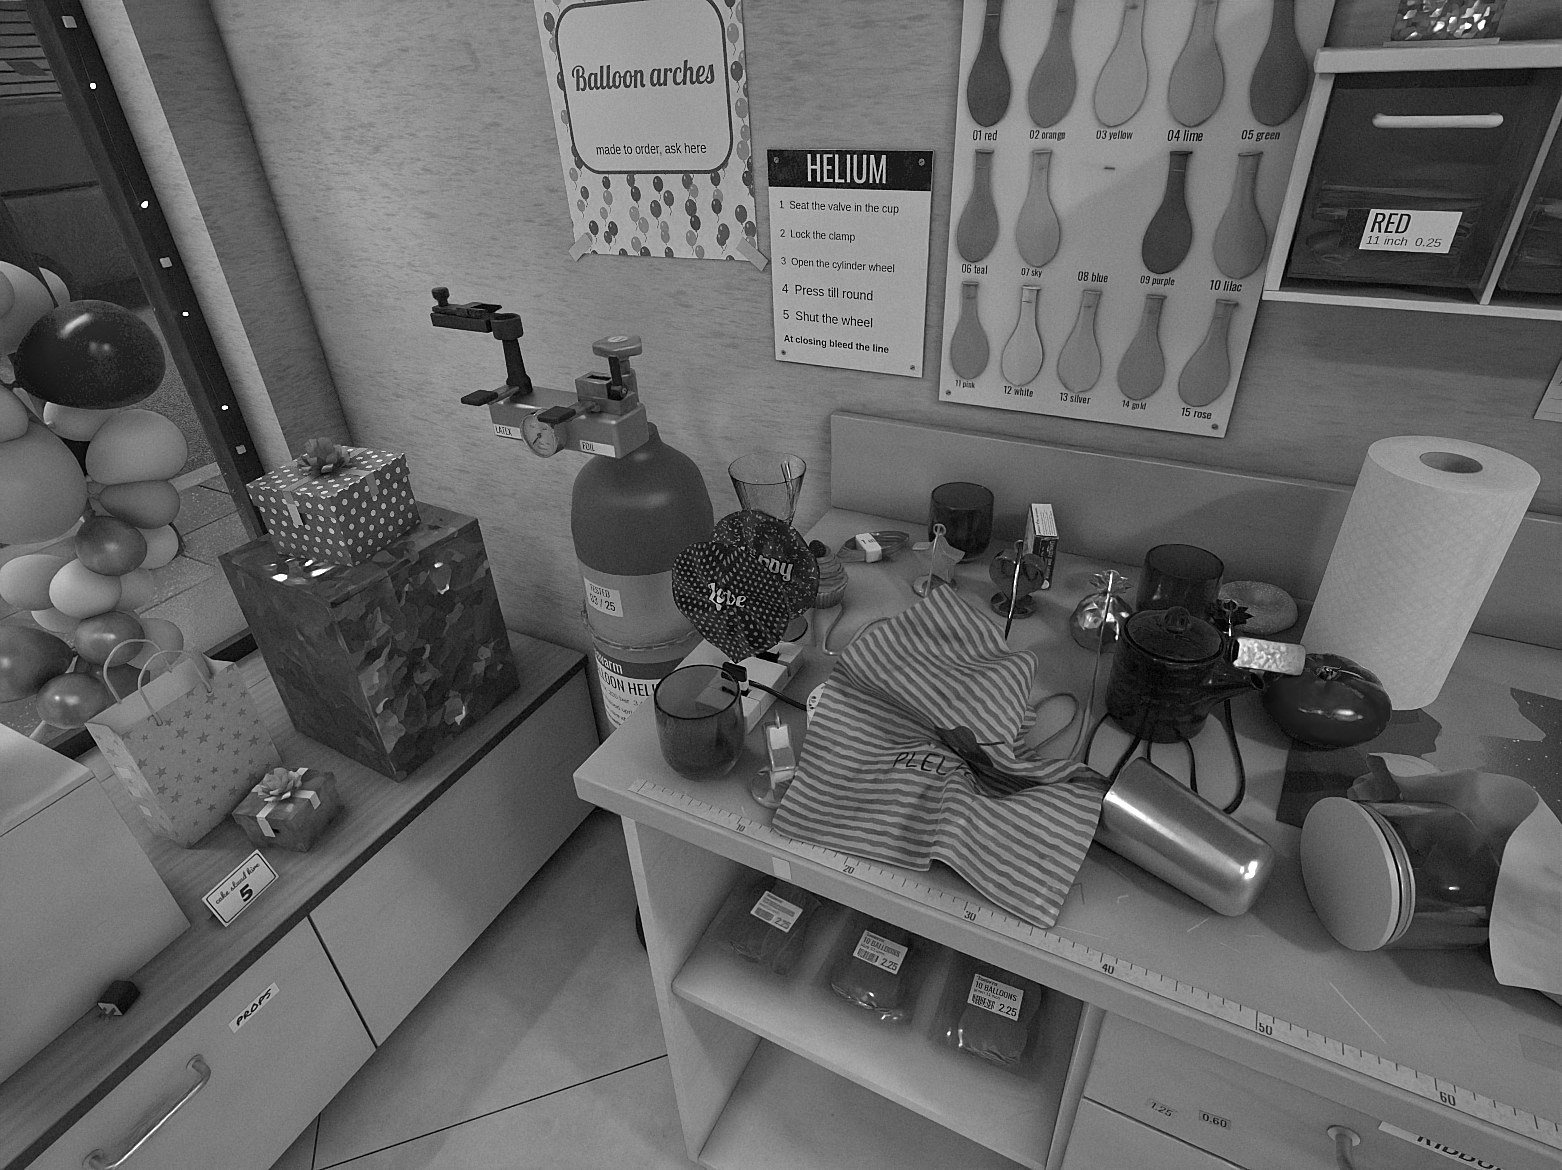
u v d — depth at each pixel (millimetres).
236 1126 1207
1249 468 962
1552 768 749
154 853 1300
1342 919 607
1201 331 909
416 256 1392
